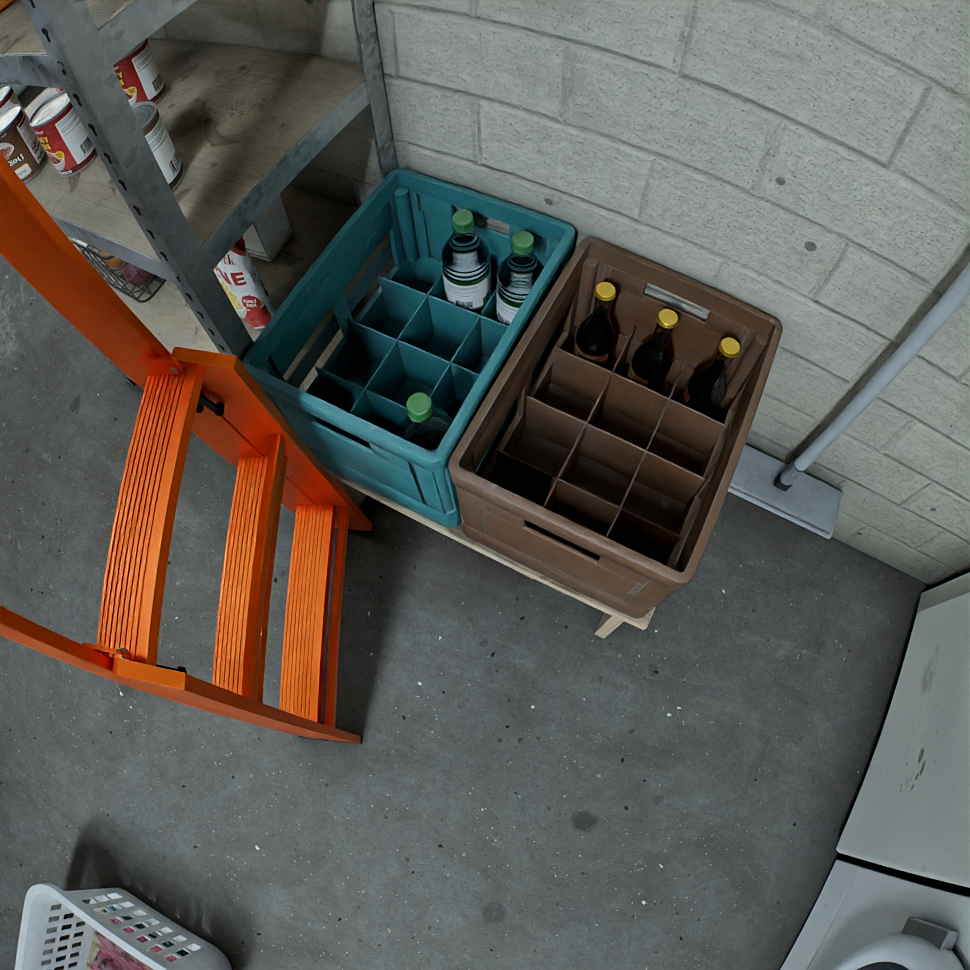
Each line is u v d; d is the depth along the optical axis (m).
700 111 0.632
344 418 0.759
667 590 0.749
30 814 0.985
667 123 0.668
